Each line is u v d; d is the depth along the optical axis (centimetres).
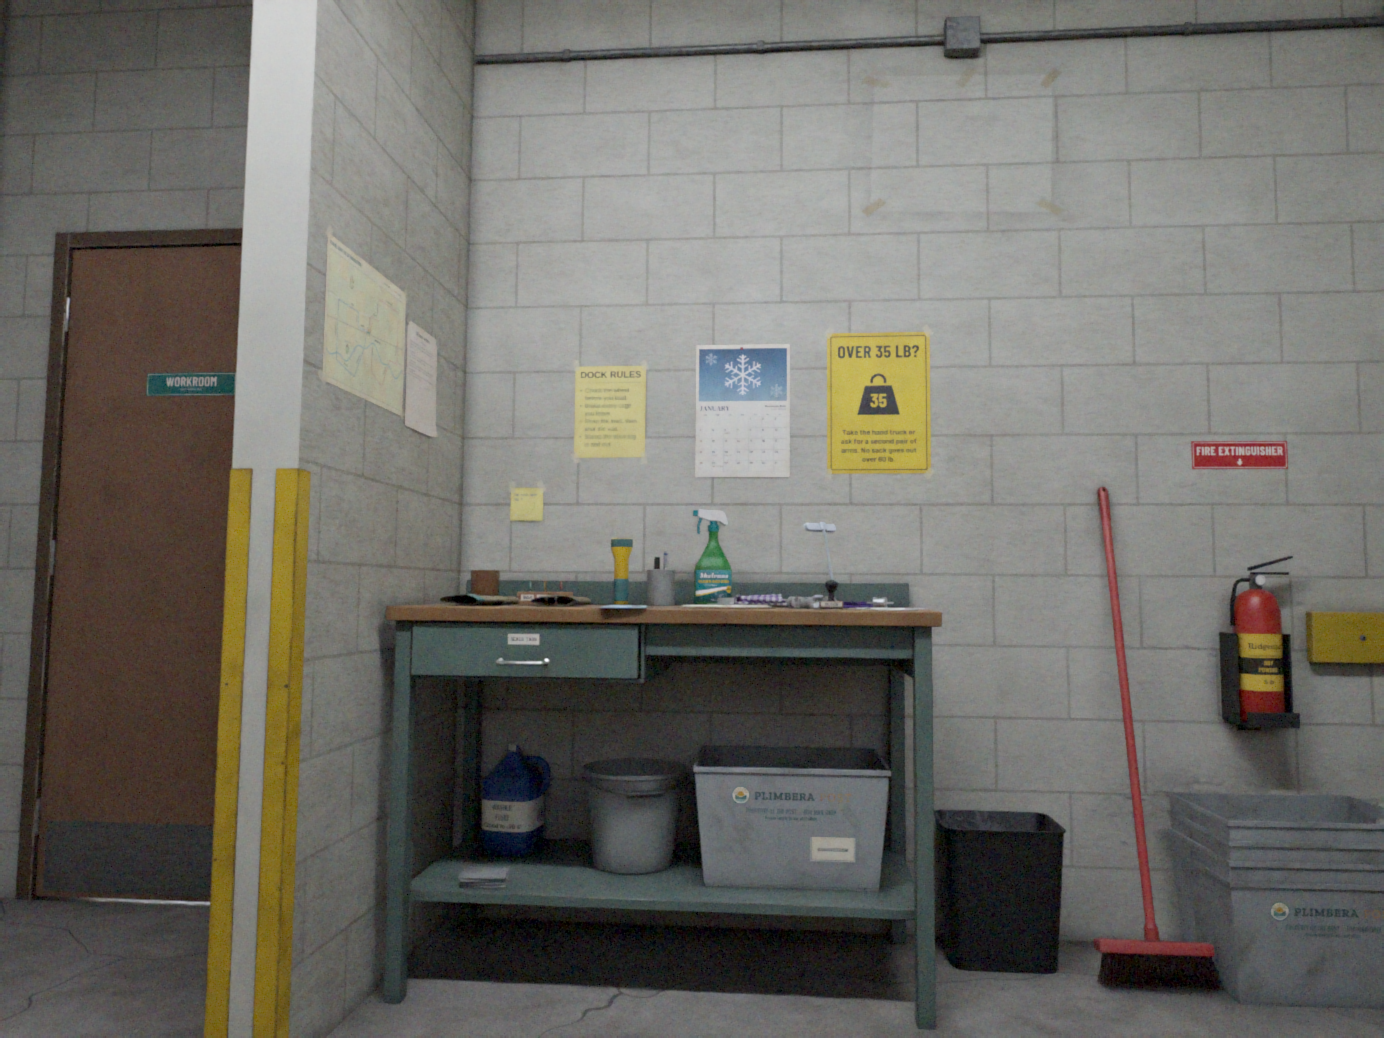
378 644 233.8
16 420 309.9
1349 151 278.5
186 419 305.0
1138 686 272.5
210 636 298.8
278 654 192.0
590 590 285.2
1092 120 285.9
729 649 225.6
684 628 226.9
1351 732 266.5
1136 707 272.1
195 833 294.3
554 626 227.3
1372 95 279.1
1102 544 276.4
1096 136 285.5
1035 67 288.7
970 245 286.4
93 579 303.7
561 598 257.5
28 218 315.0
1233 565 272.7
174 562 301.7
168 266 309.6
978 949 246.8
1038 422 280.6
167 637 300.0
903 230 288.5
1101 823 270.6
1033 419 280.8
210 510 301.9
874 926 274.0
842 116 292.9
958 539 280.1
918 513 281.7
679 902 224.6
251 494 195.4
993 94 289.2
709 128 296.4
